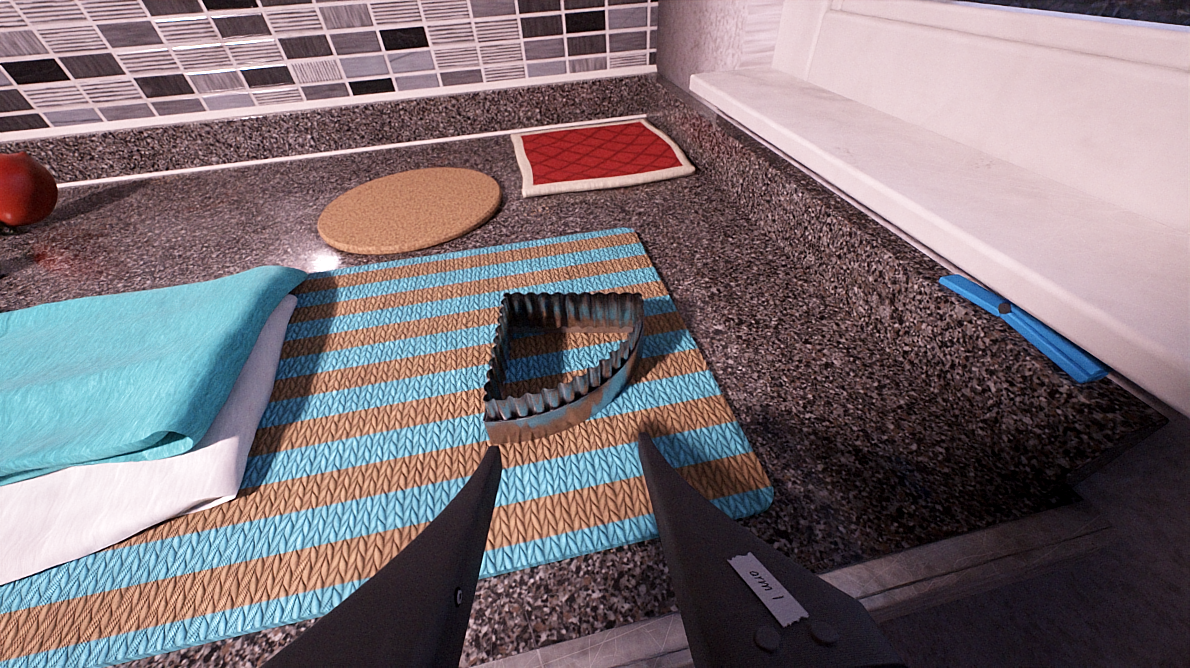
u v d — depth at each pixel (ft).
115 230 1.422
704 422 0.735
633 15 1.827
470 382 0.829
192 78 1.658
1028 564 0.567
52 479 0.670
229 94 1.714
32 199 1.400
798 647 0.243
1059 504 0.620
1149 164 0.566
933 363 0.753
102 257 1.292
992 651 0.816
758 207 1.218
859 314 0.907
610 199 1.416
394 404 0.797
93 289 1.164
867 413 0.751
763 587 0.280
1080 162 0.634
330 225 1.318
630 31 1.864
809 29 1.121
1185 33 0.532
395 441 0.737
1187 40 0.529
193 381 0.704
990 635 0.814
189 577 0.589
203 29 1.573
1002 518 0.610
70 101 1.626
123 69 1.599
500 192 1.443
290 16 1.600
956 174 0.693
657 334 0.903
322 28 1.642
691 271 1.092
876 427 0.729
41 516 0.632
